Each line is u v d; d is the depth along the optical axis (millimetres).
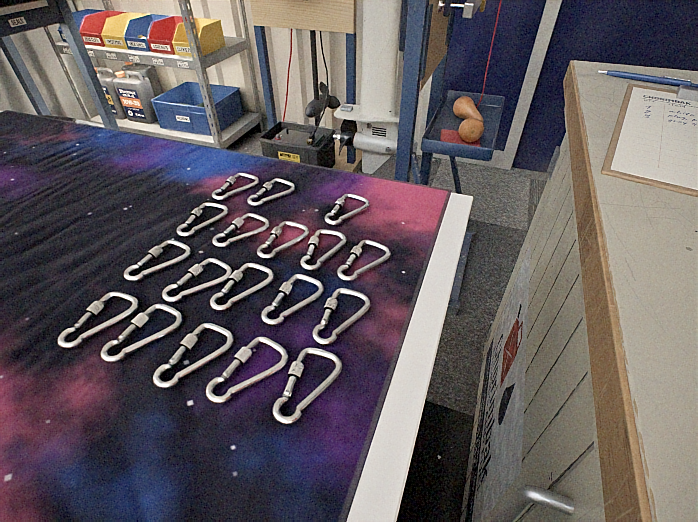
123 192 486
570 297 490
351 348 313
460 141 1145
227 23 2292
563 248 580
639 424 215
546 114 2020
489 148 1062
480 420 956
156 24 2059
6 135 609
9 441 260
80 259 394
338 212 452
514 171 2234
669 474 195
